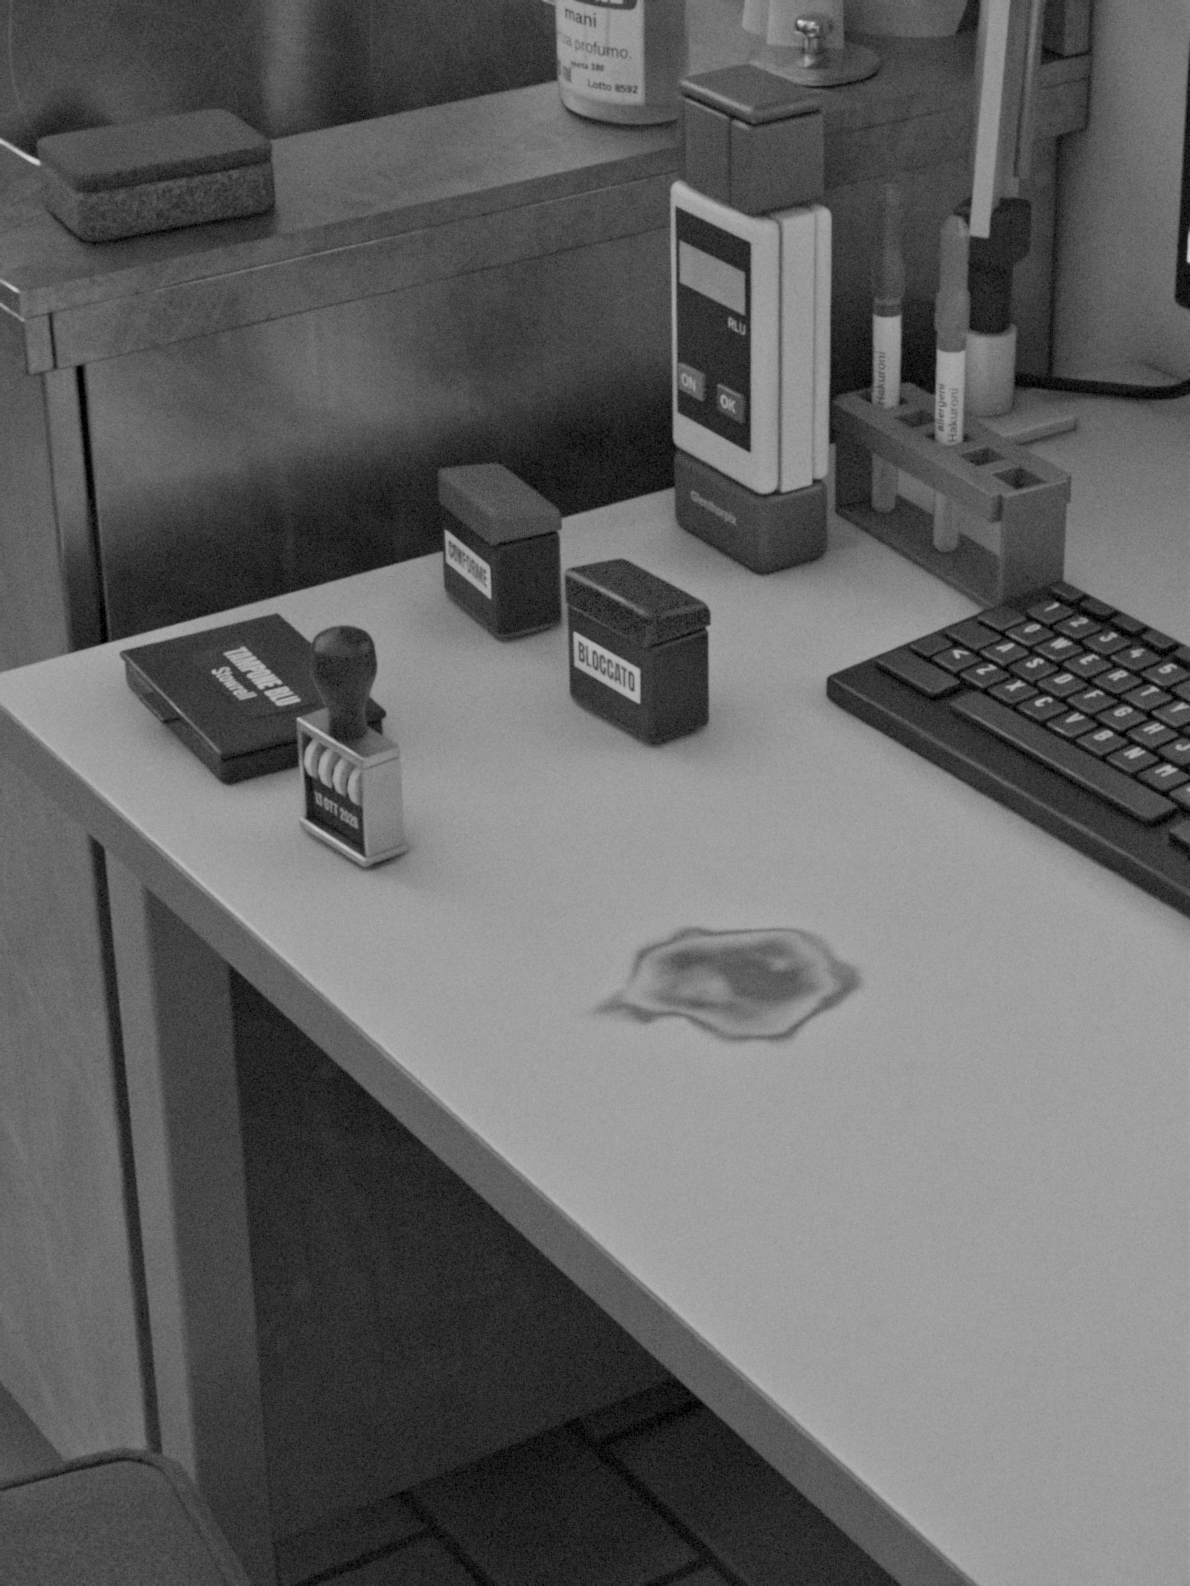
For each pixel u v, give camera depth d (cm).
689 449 168.0
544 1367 204.8
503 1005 133.6
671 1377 210.8
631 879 141.7
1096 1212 121.4
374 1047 131.5
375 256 167.0
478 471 161.8
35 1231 197.5
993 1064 129.5
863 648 159.4
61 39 210.4
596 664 152.5
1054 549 161.5
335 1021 133.9
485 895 140.8
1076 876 141.3
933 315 189.5
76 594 168.0
